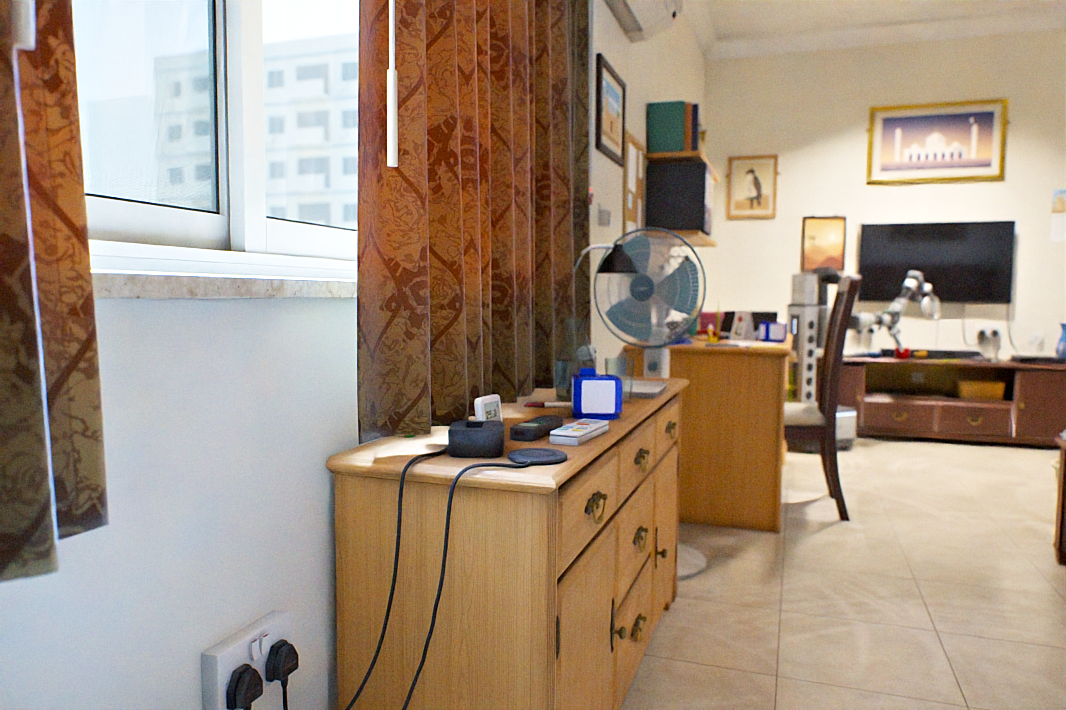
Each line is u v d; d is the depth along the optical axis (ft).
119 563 2.803
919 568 8.818
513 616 3.698
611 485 4.865
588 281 7.468
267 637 3.430
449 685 3.842
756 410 10.096
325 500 4.038
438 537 3.804
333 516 4.113
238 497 3.399
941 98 17.105
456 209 4.278
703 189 11.679
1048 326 16.723
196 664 3.186
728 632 7.101
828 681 6.202
